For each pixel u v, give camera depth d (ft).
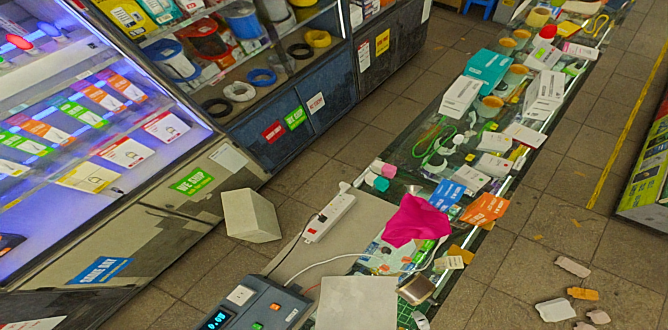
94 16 2.112
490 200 1.855
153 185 3.457
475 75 2.666
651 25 8.986
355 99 6.402
